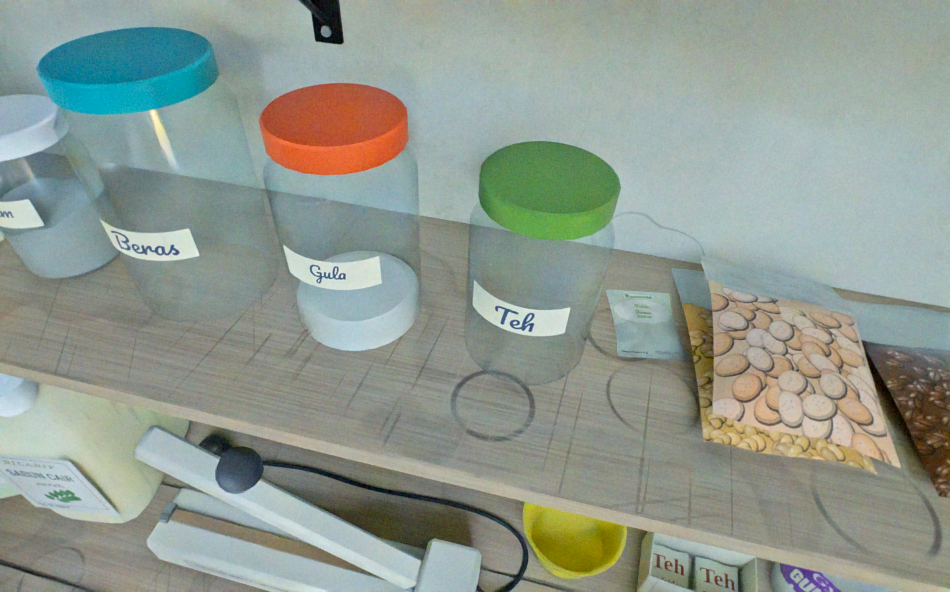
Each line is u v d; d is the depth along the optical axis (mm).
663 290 475
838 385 341
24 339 409
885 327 440
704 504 335
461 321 439
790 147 415
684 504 334
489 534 731
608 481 344
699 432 372
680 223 482
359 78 459
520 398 387
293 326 429
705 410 366
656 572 687
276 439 373
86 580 669
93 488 632
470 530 734
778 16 359
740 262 495
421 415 374
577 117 439
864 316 452
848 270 475
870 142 399
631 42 391
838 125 396
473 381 397
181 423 794
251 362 401
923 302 479
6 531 708
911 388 379
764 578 702
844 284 485
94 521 722
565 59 410
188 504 685
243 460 524
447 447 357
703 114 414
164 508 673
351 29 432
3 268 464
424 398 384
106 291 449
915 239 441
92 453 618
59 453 587
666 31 381
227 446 784
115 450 652
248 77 483
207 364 398
